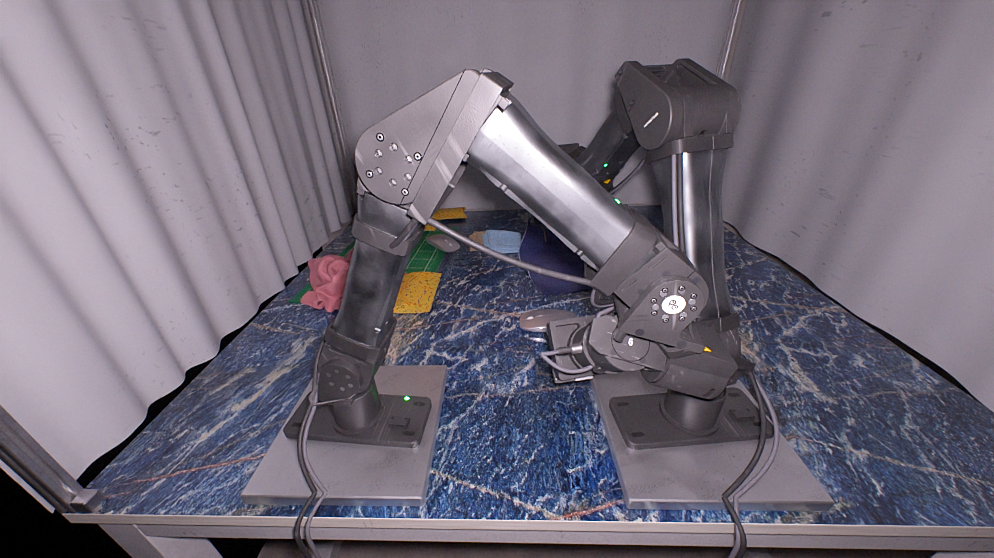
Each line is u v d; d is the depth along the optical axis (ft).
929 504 1.293
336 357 1.347
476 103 0.801
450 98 0.811
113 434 1.645
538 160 0.899
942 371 5.537
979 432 1.526
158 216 1.899
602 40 3.473
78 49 1.556
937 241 1.838
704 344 1.142
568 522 1.305
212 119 2.228
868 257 2.170
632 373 1.827
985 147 1.642
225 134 2.310
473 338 2.219
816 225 2.582
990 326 1.652
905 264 1.976
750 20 3.224
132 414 1.725
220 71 2.316
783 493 1.291
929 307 1.889
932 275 1.869
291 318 2.497
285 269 2.969
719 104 1.239
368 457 1.487
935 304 1.862
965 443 1.486
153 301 1.885
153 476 1.521
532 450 1.547
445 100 0.815
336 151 3.950
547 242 3.333
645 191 4.158
